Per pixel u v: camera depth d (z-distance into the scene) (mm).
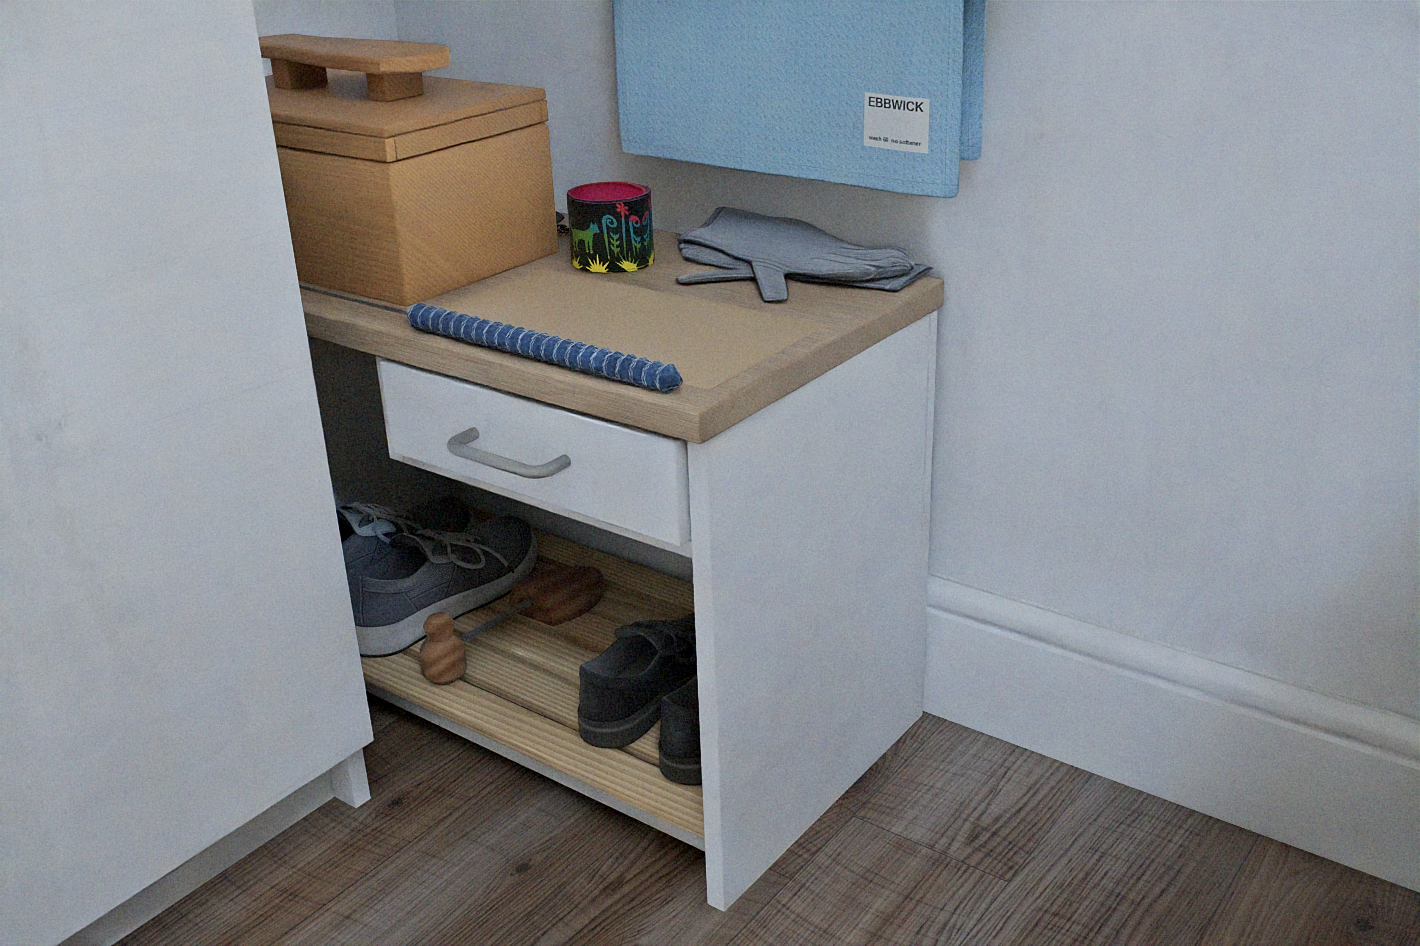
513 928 1139
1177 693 1212
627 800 1181
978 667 1332
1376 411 1041
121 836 1059
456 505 1581
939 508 1312
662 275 1231
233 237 1017
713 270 1240
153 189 958
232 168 1004
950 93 1079
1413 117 955
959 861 1195
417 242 1164
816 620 1161
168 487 1022
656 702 1258
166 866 1099
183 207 979
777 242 1259
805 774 1210
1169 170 1068
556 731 1261
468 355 1068
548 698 1309
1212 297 1084
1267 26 990
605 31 1344
